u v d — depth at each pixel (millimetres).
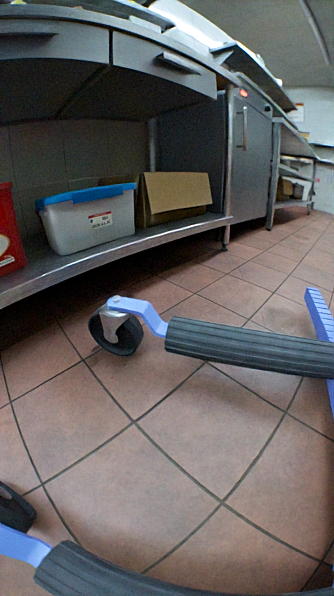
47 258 512
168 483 230
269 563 104
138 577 76
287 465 230
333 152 2365
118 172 980
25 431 280
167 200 683
